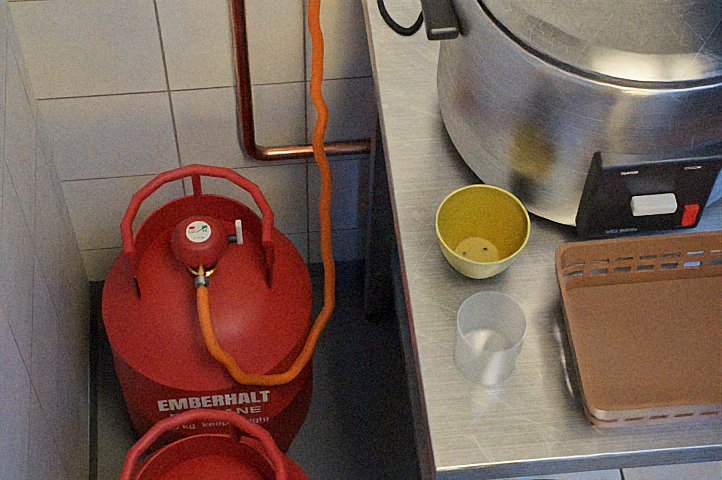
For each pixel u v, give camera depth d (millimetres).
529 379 1419
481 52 1365
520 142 1408
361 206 2276
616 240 1428
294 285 2003
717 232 1435
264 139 2094
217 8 1841
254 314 1942
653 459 1396
